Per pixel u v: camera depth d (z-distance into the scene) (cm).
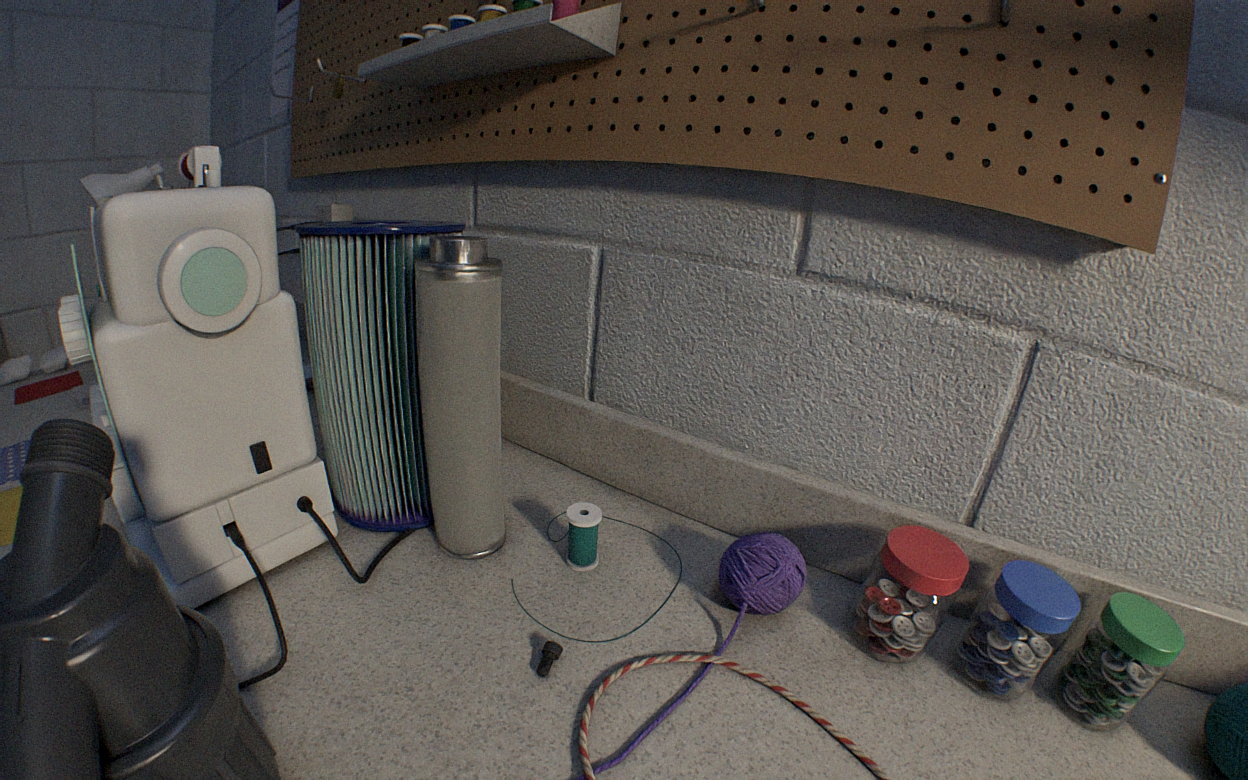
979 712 25.9
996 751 22.9
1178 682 25.0
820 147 31.7
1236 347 21.7
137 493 21.0
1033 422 31.6
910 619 31.5
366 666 25.6
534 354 55.7
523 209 50.8
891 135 29.0
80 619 8.2
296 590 29.8
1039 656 26.5
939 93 26.4
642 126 38.0
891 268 34.5
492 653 28.8
